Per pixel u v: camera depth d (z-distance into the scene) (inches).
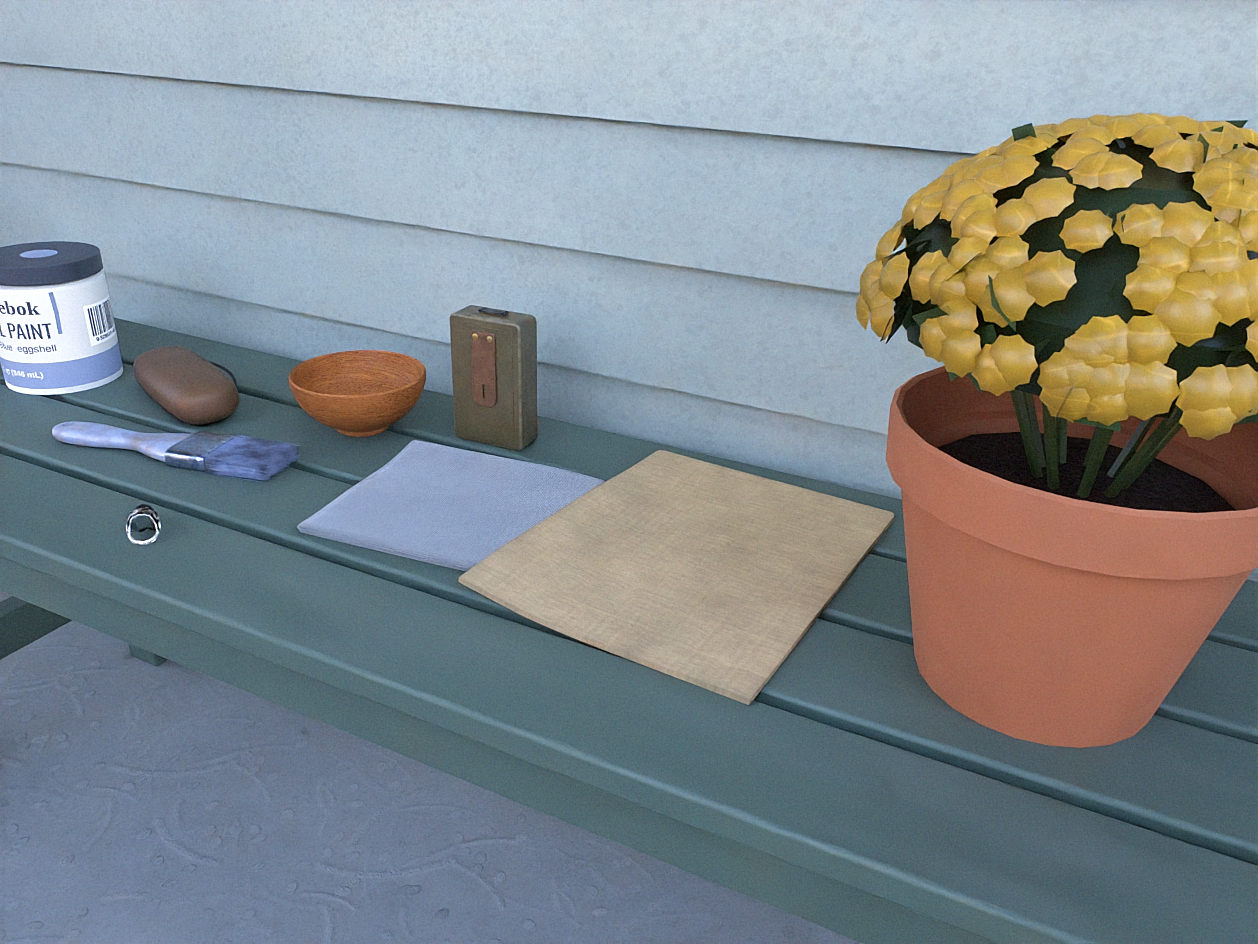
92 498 31.45
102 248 48.04
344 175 39.97
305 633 25.39
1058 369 16.91
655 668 24.47
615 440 36.64
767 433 36.06
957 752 22.25
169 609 26.73
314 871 40.50
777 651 25.04
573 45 33.71
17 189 49.49
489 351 34.17
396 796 44.33
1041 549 19.29
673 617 26.24
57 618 46.49
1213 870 19.37
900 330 32.50
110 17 42.43
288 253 42.99
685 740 22.24
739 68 31.51
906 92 29.58
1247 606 27.88
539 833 42.66
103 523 30.07
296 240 42.58
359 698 27.08
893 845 19.69
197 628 26.48
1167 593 19.54
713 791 20.86
